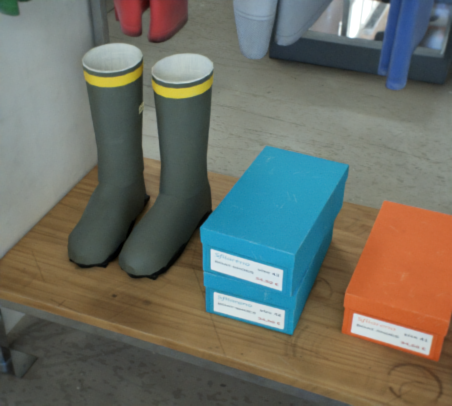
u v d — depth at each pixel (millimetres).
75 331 1659
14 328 1668
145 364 1581
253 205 1329
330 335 1345
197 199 1555
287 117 2459
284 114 2476
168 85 1371
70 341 1635
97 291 1438
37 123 1536
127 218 1553
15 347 1622
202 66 1468
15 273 1481
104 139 1495
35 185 1581
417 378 1267
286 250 1225
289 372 1274
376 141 2334
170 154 1464
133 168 1551
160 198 1518
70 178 1712
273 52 2820
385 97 2573
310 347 1321
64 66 1585
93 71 1406
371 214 1646
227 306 1361
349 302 1298
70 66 1607
